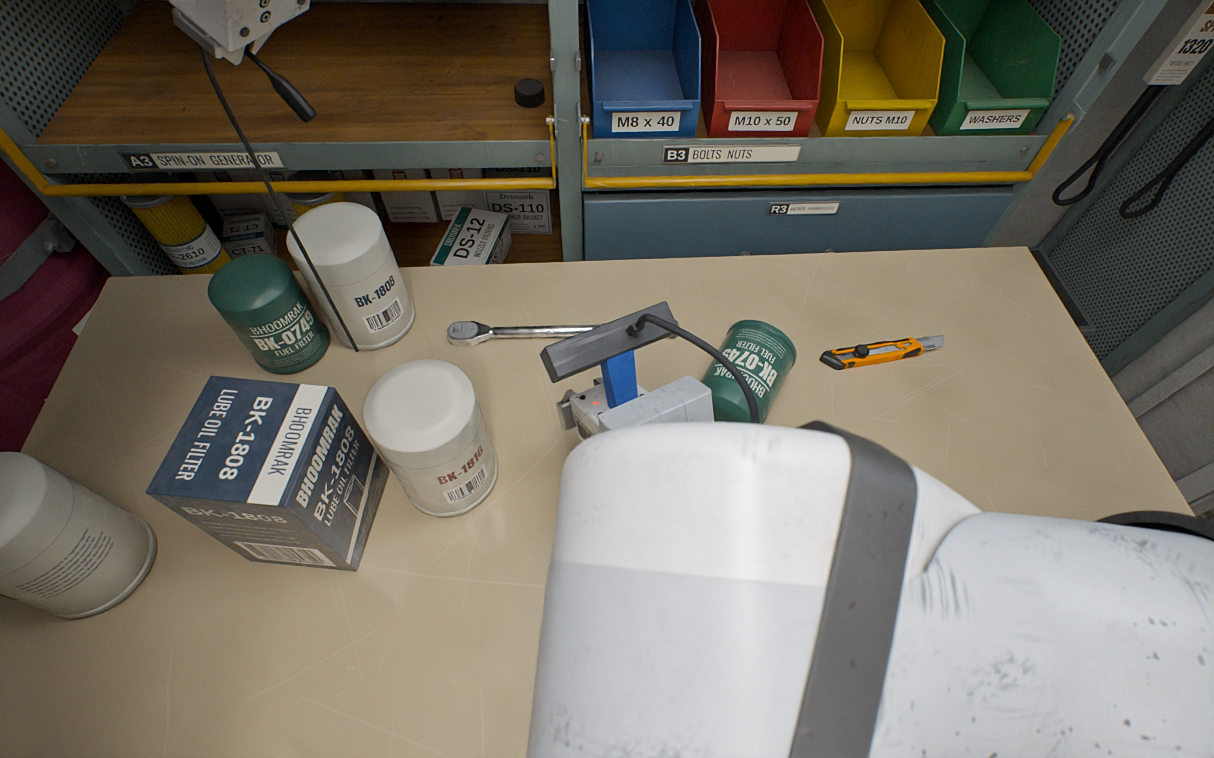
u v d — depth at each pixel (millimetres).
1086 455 787
